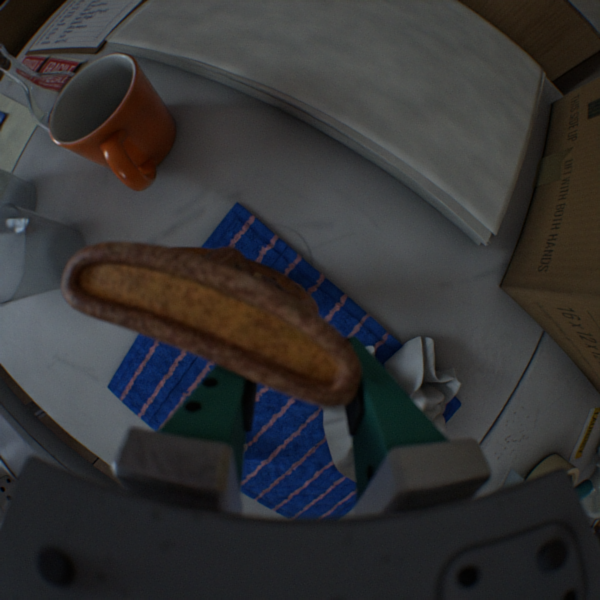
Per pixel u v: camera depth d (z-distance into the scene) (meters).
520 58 0.201
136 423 0.248
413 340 0.242
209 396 0.065
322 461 0.257
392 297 0.249
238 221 0.231
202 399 0.064
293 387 0.070
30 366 0.234
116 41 0.175
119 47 0.187
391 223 0.243
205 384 0.069
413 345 0.237
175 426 0.055
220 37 0.186
